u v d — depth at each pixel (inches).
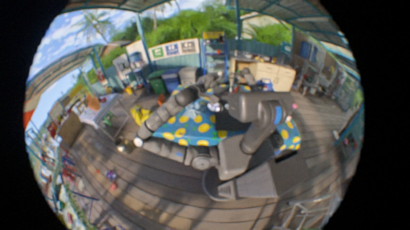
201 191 35.69
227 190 15.19
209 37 65.80
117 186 36.02
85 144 59.92
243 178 9.39
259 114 7.15
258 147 10.23
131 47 77.66
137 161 48.93
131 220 22.24
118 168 44.97
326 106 50.05
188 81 82.80
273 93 6.82
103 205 23.74
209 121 27.29
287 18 36.96
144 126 13.00
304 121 48.77
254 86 20.67
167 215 27.41
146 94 106.34
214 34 62.86
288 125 21.37
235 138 14.03
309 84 57.26
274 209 19.77
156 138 14.57
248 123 24.58
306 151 32.96
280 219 13.78
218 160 13.39
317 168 20.60
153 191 36.37
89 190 27.72
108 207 24.04
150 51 81.62
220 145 13.78
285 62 57.37
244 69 20.97
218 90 37.89
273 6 29.50
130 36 480.13
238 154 12.14
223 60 82.20
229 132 23.79
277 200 22.62
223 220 23.72
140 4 38.93
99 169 42.49
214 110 28.63
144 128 13.02
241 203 28.05
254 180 6.74
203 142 25.11
